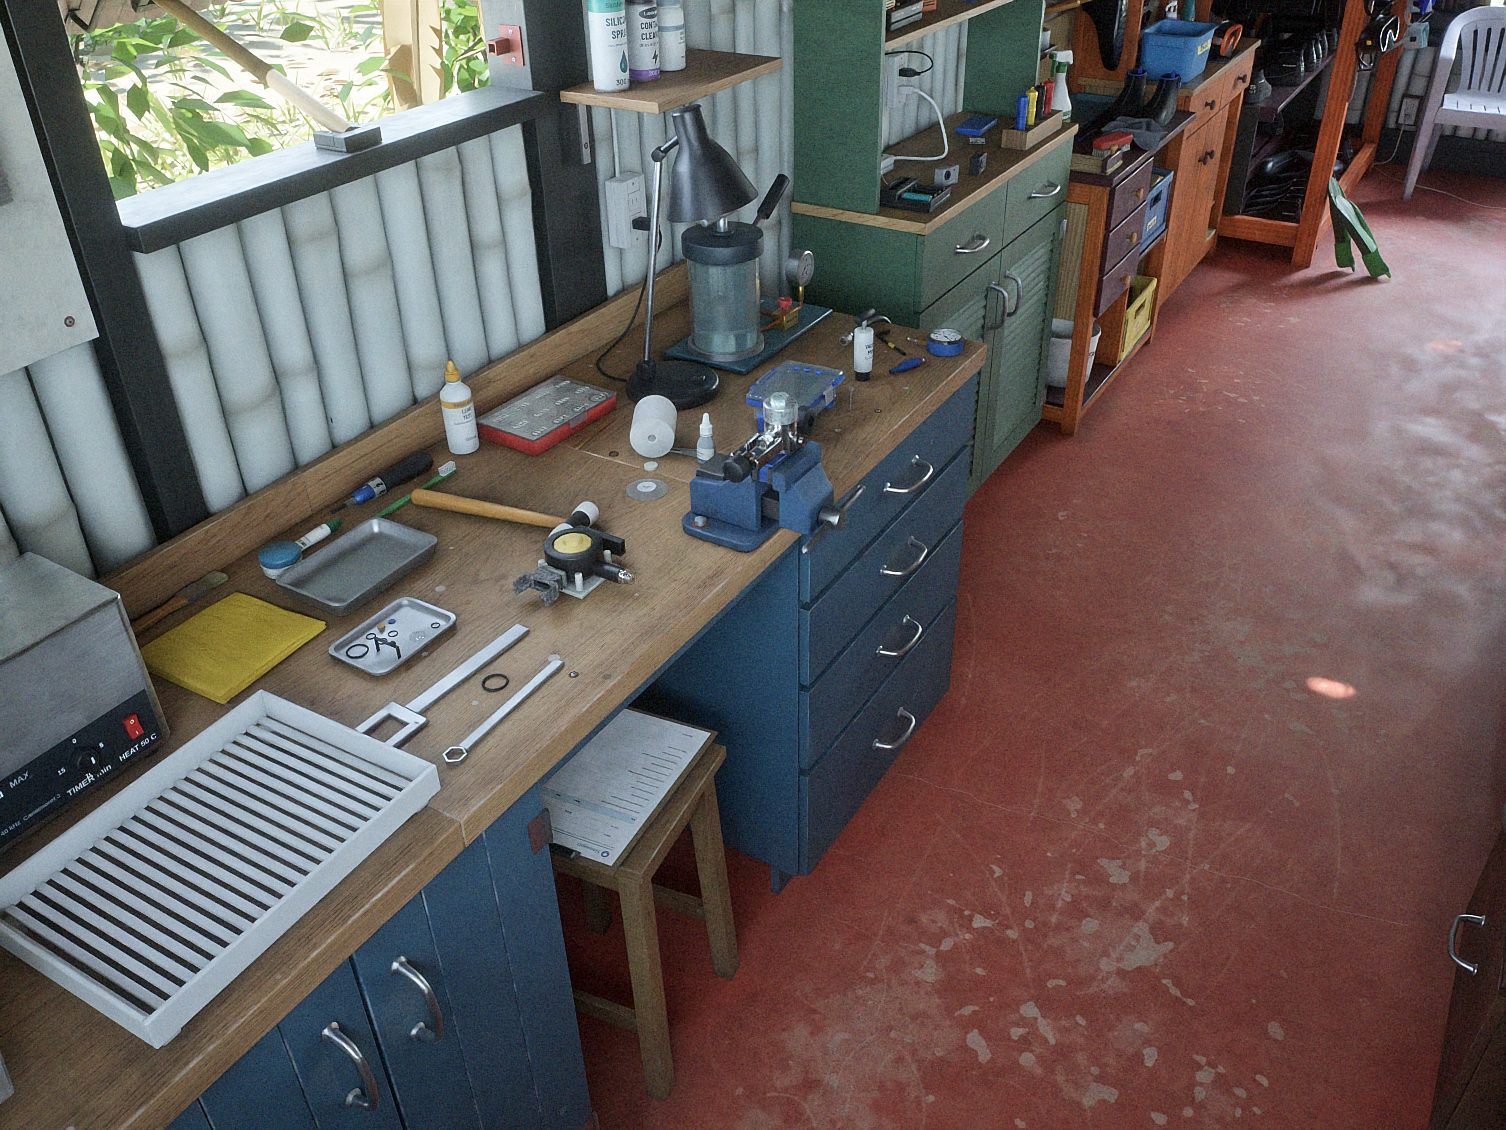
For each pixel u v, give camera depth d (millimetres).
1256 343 4382
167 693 1449
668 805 1783
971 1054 2017
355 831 1257
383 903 1194
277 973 1109
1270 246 5229
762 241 2106
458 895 1320
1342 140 5886
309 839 1248
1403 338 4401
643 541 1709
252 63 1726
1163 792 2514
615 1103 1956
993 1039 2040
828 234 2752
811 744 2081
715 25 2382
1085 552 3267
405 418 1893
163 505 1598
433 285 1927
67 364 1439
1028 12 3197
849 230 2719
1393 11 5707
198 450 1639
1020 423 3603
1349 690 2770
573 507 1790
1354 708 2717
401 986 1276
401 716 1398
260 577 1653
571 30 2009
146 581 1574
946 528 2376
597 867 1675
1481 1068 1694
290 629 1532
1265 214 5097
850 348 2244
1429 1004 2071
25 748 1207
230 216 1532
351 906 1174
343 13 8346
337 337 1782
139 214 1470
